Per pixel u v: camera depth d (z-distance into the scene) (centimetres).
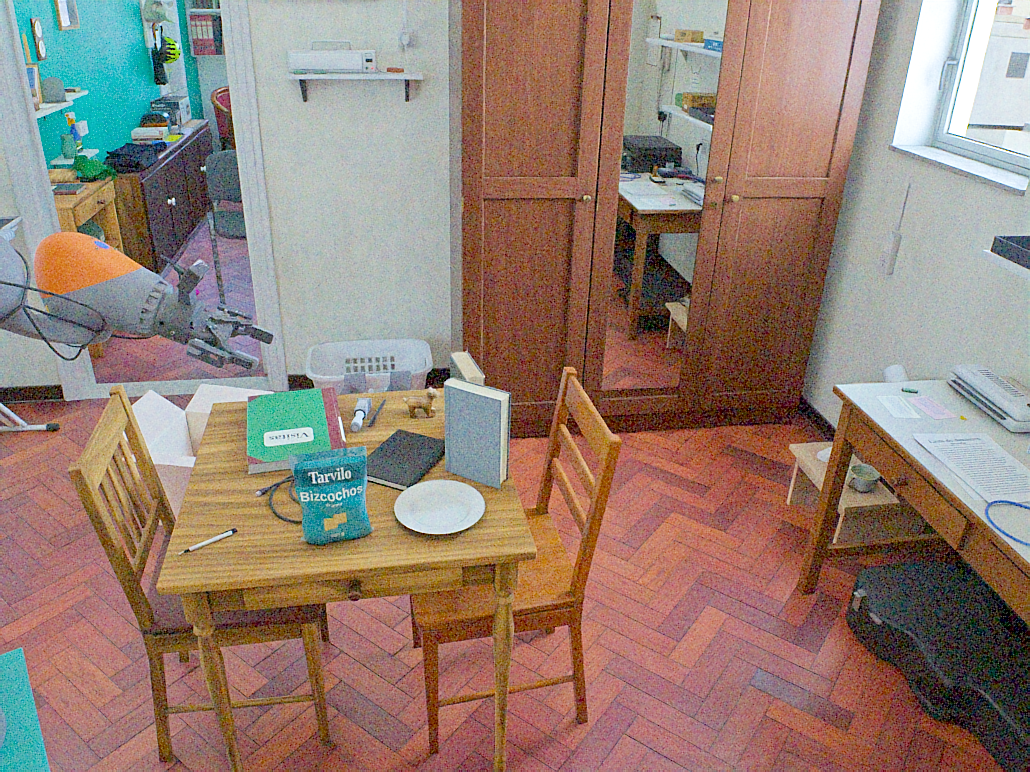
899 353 288.3
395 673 218.8
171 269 513.8
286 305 350.1
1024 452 192.3
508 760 194.7
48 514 277.2
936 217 263.8
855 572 262.3
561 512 289.0
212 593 149.6
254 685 213.0
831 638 234.8
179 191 544.1
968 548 174.7
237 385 371.0
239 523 158.8
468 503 165.8
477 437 169.5
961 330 254.7
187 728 199.3
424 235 345.4
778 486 307.8
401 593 156.2
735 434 343.3
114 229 421.2
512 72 263.9
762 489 305.7
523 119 271.7
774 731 204.1
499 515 164.1
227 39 311.3
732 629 237.6
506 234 289.8
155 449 268.4
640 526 282.7
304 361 363.8
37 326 107.2
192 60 734.8
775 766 194.5
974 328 248.6
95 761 189.0
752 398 339.7
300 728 201.1
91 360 390.7
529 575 189.9
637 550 270.5
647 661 225.4
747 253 308.5
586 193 286.4
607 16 259.3
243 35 296.7
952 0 263.8
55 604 237.1
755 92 278.7
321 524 150.7
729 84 276.0
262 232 332.4
